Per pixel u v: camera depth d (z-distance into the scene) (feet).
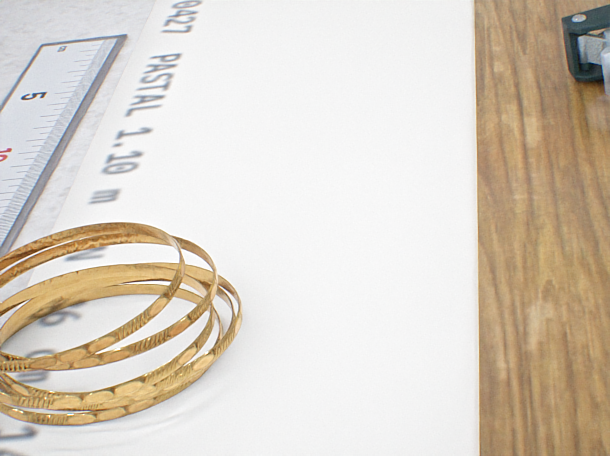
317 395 1.380
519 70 1.872
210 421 1.371
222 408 1.385
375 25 2.091
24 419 1.411
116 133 1.922
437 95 1.873
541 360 1.353
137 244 1.669
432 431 1.309
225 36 2.140
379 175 1.719
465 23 2.051
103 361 1.383
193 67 2.063
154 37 2.178
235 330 1.433
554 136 1.711
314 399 1.376
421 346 1.421
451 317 1.454
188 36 2.161
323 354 1.435
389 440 1.308
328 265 1.570
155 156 1.848
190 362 1.391
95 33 2.231
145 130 1.916
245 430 1.352
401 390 1.367
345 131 1.827
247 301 1.535
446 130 1.789
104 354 1.381
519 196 1.608
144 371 1.456
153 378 1.366
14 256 1.552
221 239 1.650
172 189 1.768
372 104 1.879
